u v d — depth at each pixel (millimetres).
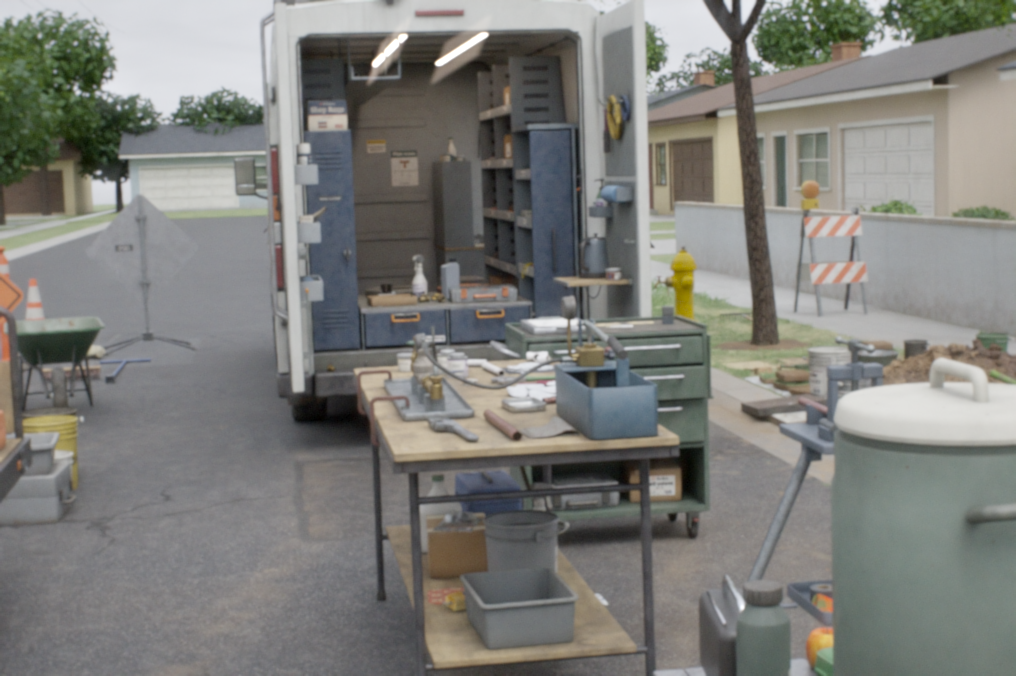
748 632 2320
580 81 8973
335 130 8946
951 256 14610
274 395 11343
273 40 8679
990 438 1687
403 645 5243
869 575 1768
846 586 1810
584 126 9003
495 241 11236
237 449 9136
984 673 1711
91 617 5701
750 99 12933
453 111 12541
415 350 5120
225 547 6718
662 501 6631
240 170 13333
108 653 5258
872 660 1775
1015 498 1695
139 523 7244
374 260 12562
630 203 8210
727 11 12599
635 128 8036
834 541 1843
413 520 4199
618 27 8300
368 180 12490
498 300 9322
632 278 8248
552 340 6360
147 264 14606
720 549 6402
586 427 4162
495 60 12074
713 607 2573
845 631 1819
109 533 7057
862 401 1819
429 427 4433
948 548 1704
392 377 5544
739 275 21199
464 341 9169
